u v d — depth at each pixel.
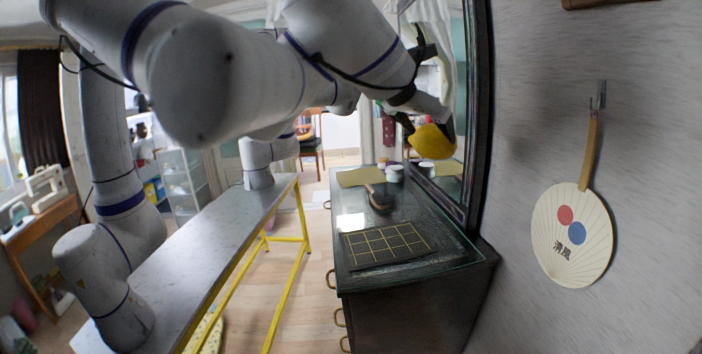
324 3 0.222
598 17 0.197
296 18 0.240
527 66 0.396
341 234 0.687
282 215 2.250
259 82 0.145
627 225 0.201
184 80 0.121
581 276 0.267
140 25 0.116
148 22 0.118
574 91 0.293
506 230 0.525
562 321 0.305
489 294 0.585
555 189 0.344
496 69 0.501
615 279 0.207
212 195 2.111
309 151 2.975
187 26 0.110
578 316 0.268
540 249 0.379
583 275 0.263
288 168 2.143
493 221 0.581
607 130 0.238
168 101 0.125
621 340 0.154
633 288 0.167
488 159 0.591
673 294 0.087
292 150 1.324
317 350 0.914
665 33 0.090
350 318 0.523
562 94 0.322
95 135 0.287
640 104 0.168
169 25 0.123
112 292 0.274
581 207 0.283
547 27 0.313
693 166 0.086
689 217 0.089
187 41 0.113
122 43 0.116
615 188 0.229
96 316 0.219
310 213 2.280
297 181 1.479
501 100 0.505
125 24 0.112
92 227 0.286
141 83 0.136
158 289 0.480
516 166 0.481
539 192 0.411
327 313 1.146
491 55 0.507
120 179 0.357
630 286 0.174
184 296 0.482
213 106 0.127
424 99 0.343
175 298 0.467
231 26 0.118
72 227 1.066
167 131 0.133
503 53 0.461
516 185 0.485
